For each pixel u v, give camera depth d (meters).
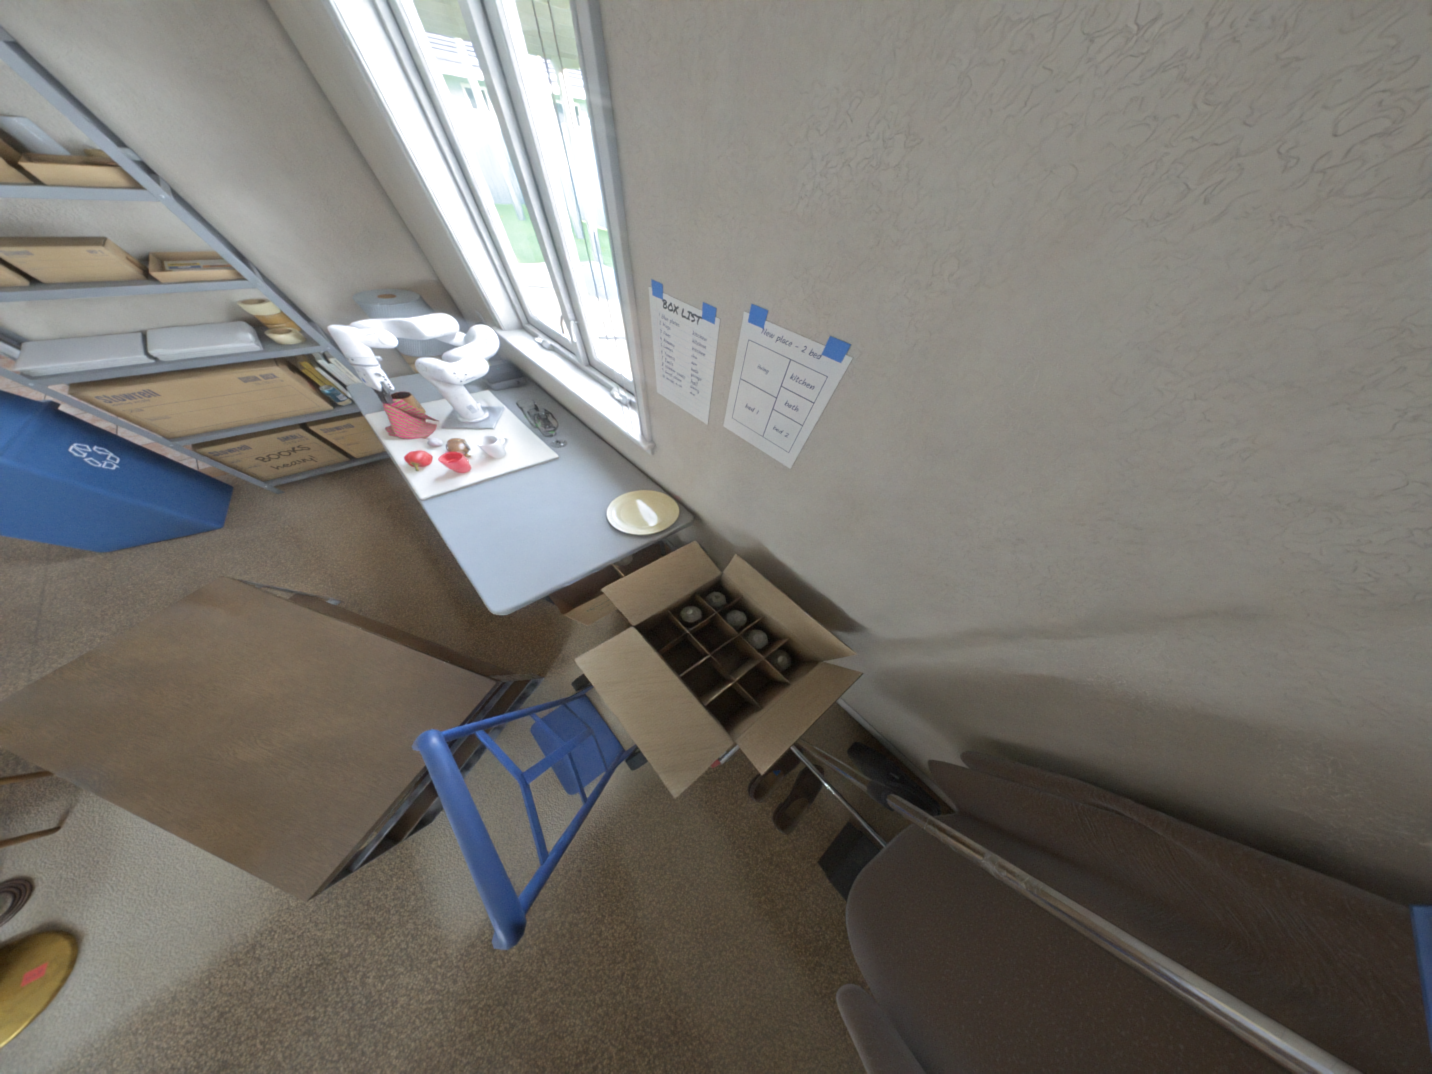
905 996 0.486
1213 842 0.401
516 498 1.192
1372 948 0.298
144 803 0.795
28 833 0.996
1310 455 0.230
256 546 1.666
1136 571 0.348
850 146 0.297
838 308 0.394
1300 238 0.188
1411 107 0.153
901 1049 0.433
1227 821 0.461
